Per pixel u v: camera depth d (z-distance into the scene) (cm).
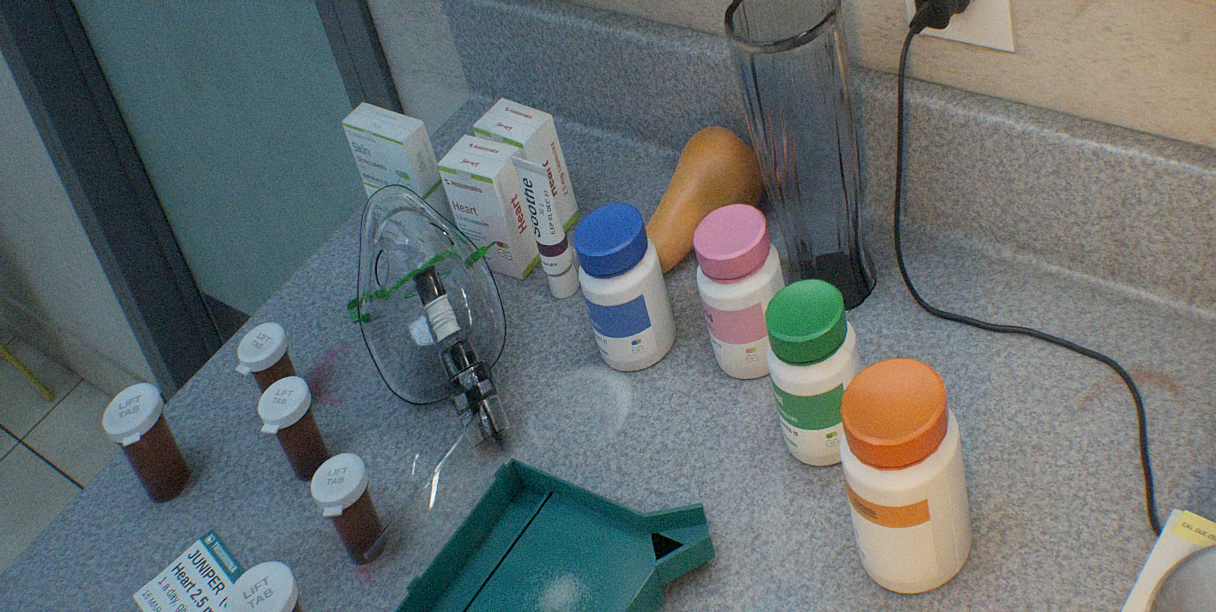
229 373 125.4
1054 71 100.1
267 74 197.5
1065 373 99.1
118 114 238.5
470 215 122.3
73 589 112.1
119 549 113.8
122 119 239.9
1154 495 90.1
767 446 102.4
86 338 285.3
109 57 230.1
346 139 192.5
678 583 96.3
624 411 108.8
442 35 147.1
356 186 197.6
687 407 107.2
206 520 113.3
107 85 236.6
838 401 96.7
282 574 96.2
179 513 114.8
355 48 157.0
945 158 108.1
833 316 95.0
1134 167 97.0
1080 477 92.8
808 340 94.4
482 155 120.2
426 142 123.9
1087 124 99.7
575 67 131.8
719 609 93.9
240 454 117.6
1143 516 89.3
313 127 196.8
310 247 217.3
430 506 107.6
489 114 124.2
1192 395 94.6
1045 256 106.5
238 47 199.0
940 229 112.1
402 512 108.0
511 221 120.3
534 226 117.3
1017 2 99.1
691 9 121.2
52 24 227.8
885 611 90.1
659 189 126.2
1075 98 100.1
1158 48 93.5
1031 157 102.6
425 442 112.5
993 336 103.4
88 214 242.2
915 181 111.4
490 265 124.6
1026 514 92.0
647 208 124.8
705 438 104.6
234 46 199.6
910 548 88.0
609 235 107.5
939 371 102.6
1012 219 106.9
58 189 249.8
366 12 153.1
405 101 158.4
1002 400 99.1
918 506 86.2
